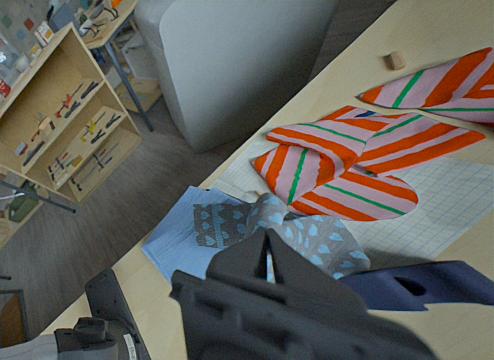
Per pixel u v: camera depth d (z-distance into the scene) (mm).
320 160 196
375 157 172
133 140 1435
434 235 137
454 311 120
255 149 246
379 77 201
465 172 142
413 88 177
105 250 1176
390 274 128
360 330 55
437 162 152
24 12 4383
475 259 124
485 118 147
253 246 106
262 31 561
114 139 1610
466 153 145
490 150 140
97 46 912
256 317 71
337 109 211
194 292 90
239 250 104
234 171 249
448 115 159
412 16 209
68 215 1607
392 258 144
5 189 3076
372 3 884
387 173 161
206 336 83
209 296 84
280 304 66
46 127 1235
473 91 153
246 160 246
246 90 735
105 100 1304
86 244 1305
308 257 148
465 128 147
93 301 278
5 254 1987
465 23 180
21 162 1210
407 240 143
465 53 171
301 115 231
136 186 1272
